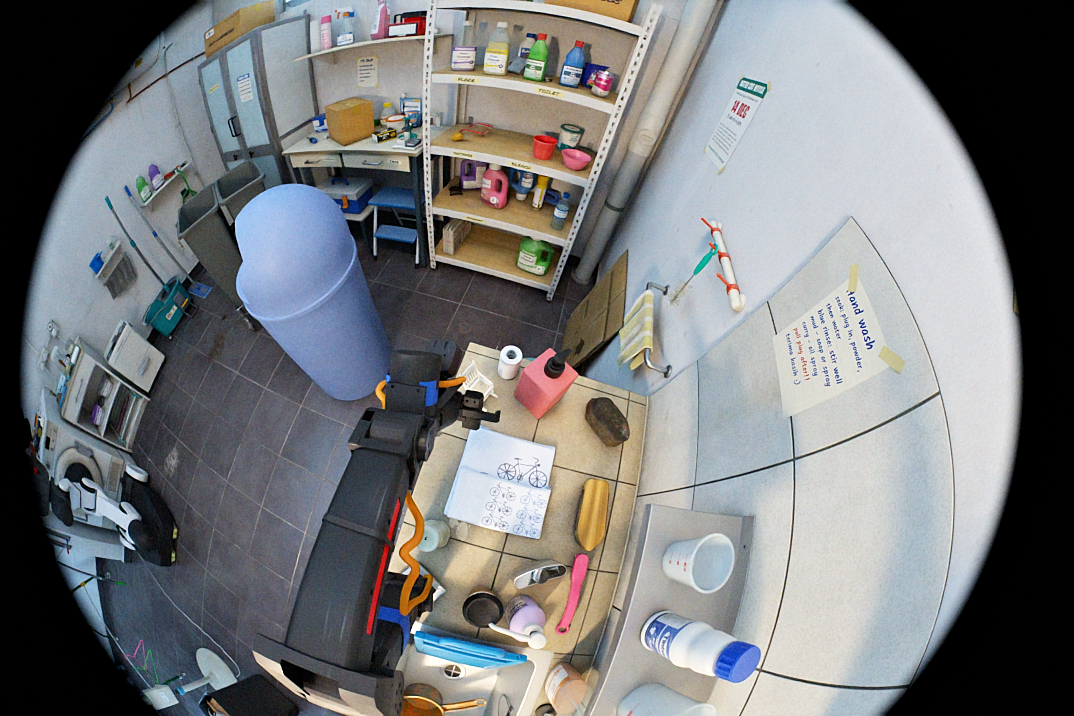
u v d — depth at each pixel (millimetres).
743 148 445
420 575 468
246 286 625
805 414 253
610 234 1637
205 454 1108
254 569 940
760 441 319
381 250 1897
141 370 969
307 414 1357
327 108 965
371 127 1131
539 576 441
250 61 477
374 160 1173
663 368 662
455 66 796
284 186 620
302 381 1424
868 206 156
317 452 1290
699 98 683
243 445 1201
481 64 958
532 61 735
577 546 551
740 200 467
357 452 245
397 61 934
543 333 1786
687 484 451
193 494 986
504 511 550
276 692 579
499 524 535
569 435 652
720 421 421
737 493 328
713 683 179
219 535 950
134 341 874
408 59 927
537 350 1730
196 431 1141
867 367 171
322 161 1177
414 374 330
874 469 138
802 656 107
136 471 762
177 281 1252
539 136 1097
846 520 151
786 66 212
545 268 1760
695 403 509
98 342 612
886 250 142
